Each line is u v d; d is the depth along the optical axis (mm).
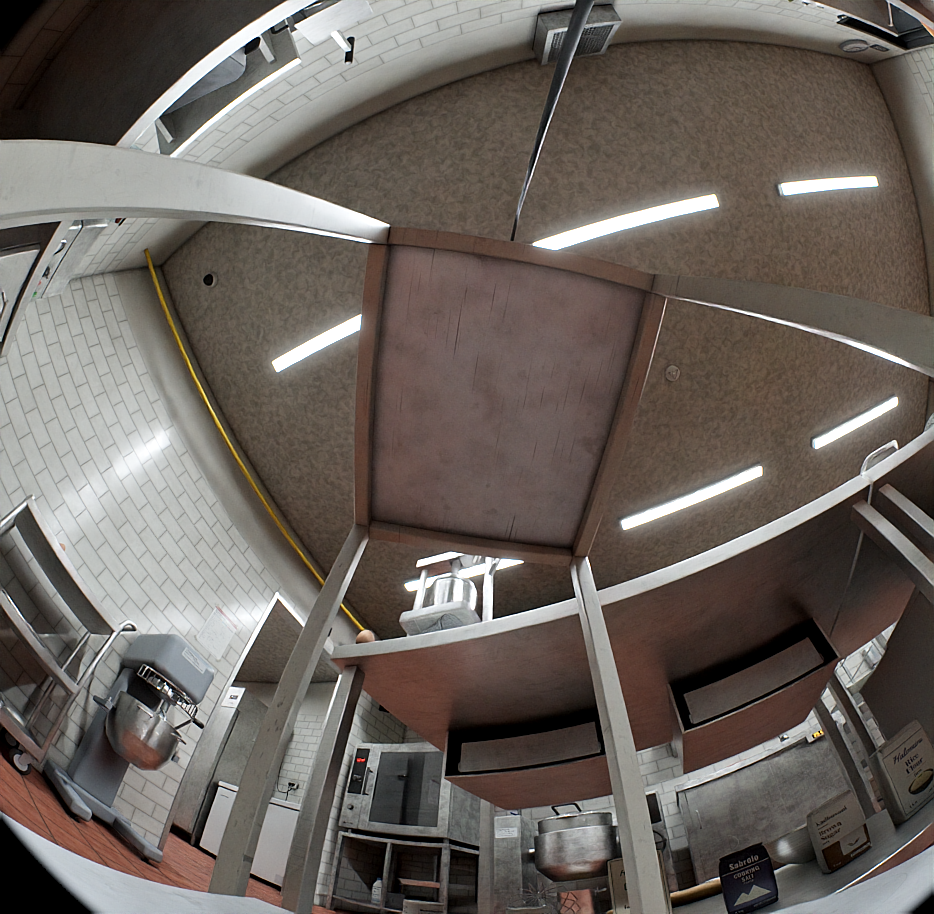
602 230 1972
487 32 1210
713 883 399
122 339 1611
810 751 1212
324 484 2691
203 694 1106
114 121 273
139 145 793
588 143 1820
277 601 2402
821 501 603
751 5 889
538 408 512
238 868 106
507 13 1071
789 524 603
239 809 160
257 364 2326
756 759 1343
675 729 788
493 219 2015
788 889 161
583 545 575
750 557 614
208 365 2313
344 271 2113
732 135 1721
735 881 213
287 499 2750
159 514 1661
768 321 2214
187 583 1687
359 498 541
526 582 3058
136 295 1747
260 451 2586
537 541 599
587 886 1274
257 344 2271
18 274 312
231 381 2367
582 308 461
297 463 2623
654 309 438
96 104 238
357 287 2156
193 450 2084
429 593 1025
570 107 1726
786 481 2721
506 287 451
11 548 637
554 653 702
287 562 2649
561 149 1841
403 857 1728
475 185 1933
